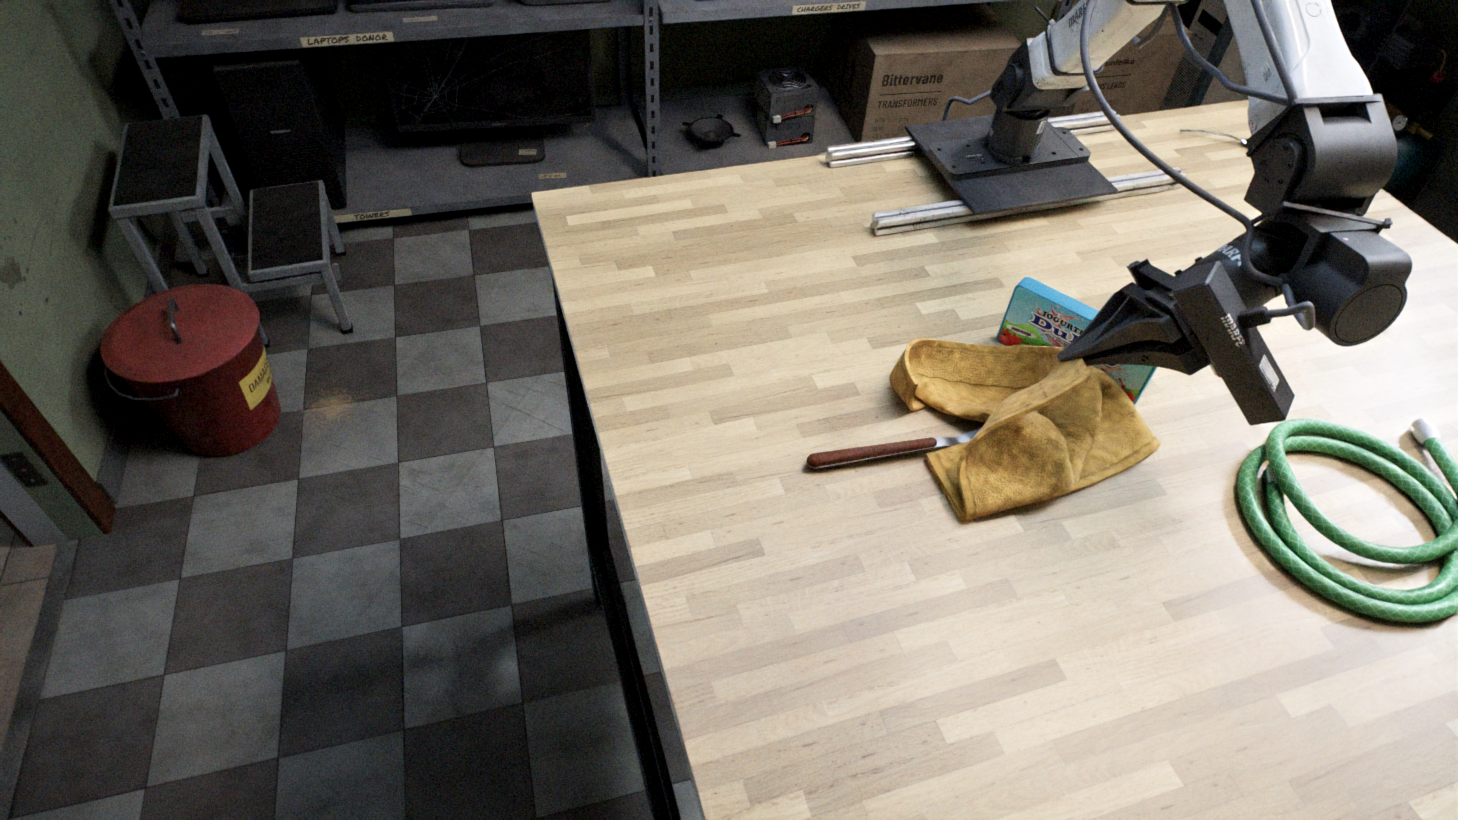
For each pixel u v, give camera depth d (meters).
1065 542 0.761
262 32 2.027
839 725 0.642
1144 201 1.119
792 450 0.813
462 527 1.825
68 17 1.980
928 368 0.867
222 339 1.748
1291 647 0.705
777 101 2.606
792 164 1.132
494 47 2.356
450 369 2.121
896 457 0.815
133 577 1.707
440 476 1.907
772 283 0.972
